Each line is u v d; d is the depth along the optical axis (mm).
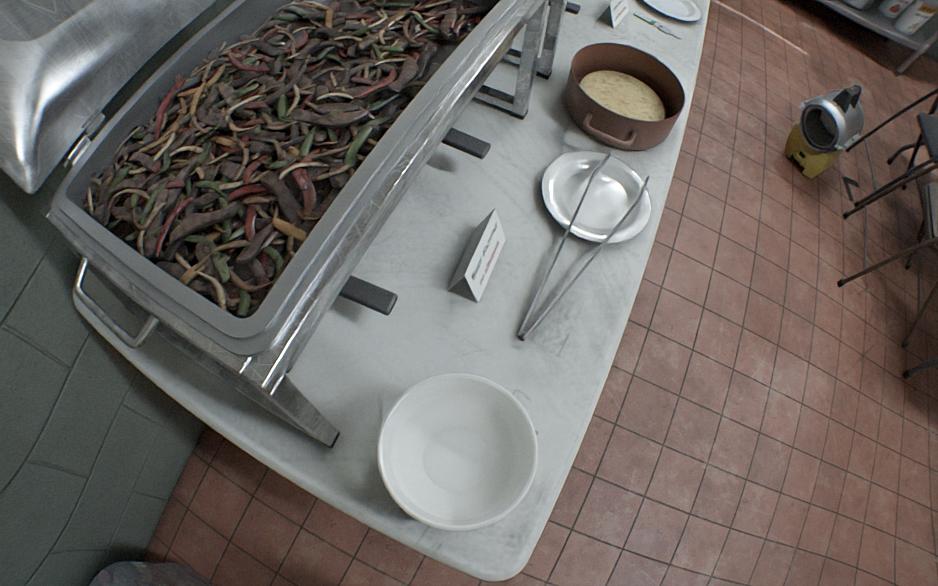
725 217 1642
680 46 910
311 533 1144
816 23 2557
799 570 1095
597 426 1307
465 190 705
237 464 1205
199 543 1091
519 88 720
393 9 589
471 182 712
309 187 405
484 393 459
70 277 619
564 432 565
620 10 915
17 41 359
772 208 1683
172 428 1079
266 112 471
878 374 1395
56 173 515
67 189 385
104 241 358
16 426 555
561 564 1141
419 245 663
